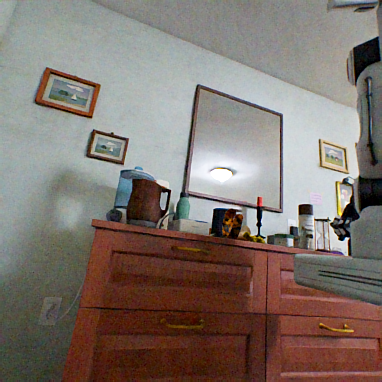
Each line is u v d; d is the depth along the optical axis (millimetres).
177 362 634
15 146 1031
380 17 471
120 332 604
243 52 1515
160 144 1267
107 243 640
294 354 756
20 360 883
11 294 915
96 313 595
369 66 529
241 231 1007
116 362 588
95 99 1178
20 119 1062
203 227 793
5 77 1081
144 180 770
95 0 1313
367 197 519
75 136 1126
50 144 1080
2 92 1062
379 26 472
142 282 655
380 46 462
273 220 1407
